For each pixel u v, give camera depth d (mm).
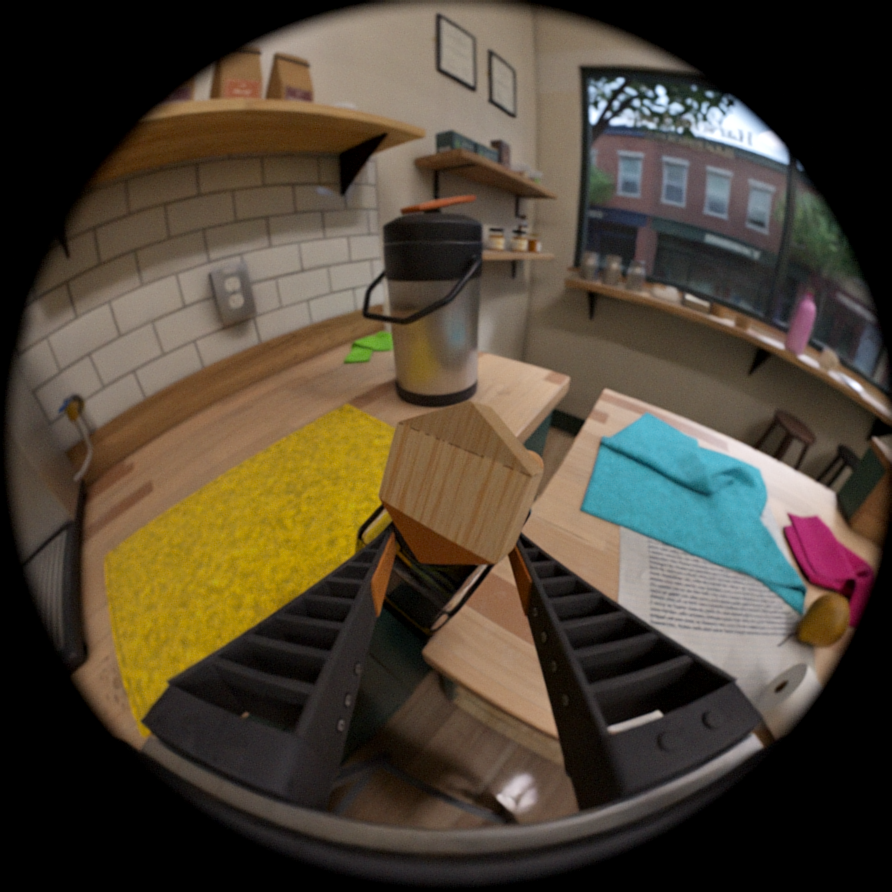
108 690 102
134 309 338
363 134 418
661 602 224
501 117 834
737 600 202
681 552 265
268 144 351
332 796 466
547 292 1618
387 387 581
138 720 95
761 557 230
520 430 460
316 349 742
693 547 265
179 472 375
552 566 95
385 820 419
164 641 169
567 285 1295
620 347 1512
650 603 226
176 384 466
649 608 222
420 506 110
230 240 444
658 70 468
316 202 552
